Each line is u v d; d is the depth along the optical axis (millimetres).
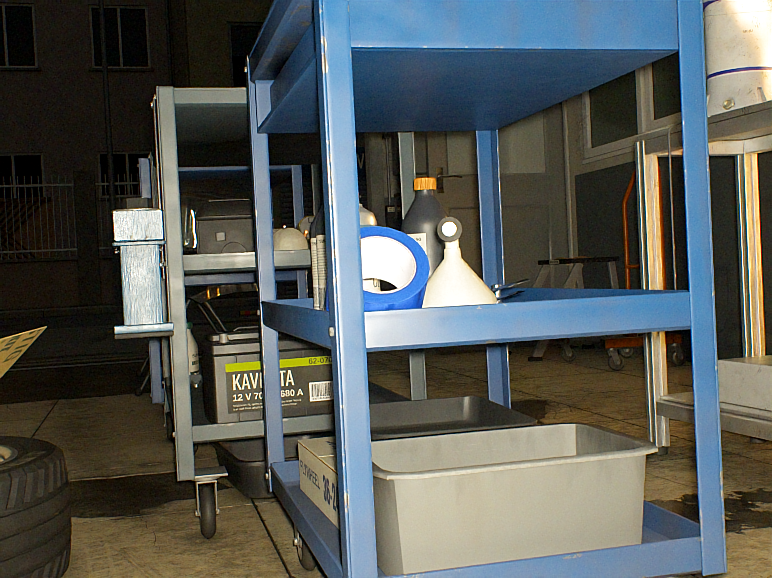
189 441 1805
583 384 3928
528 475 1120
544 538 1131
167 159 1792
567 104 5714
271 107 1629
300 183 3077
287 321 1386
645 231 2441
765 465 2282
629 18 1137
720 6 2271
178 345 1799
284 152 2553
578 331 1089
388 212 6537
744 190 2530
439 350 5579
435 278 1197
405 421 1703
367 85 1278
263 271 1694
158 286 1522
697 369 1122
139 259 1515
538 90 1379
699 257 1122
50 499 1585
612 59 1191
